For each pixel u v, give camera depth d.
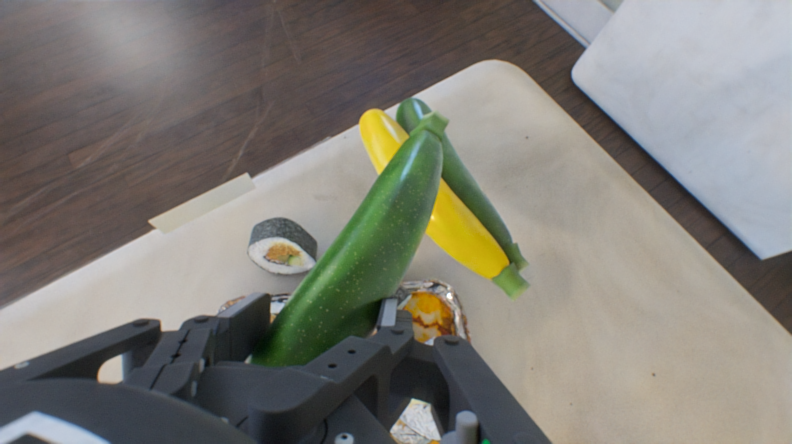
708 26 1.016
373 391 0.098
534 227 0.384
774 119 0.985
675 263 0.373
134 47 1.442
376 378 0.096
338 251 0.166
